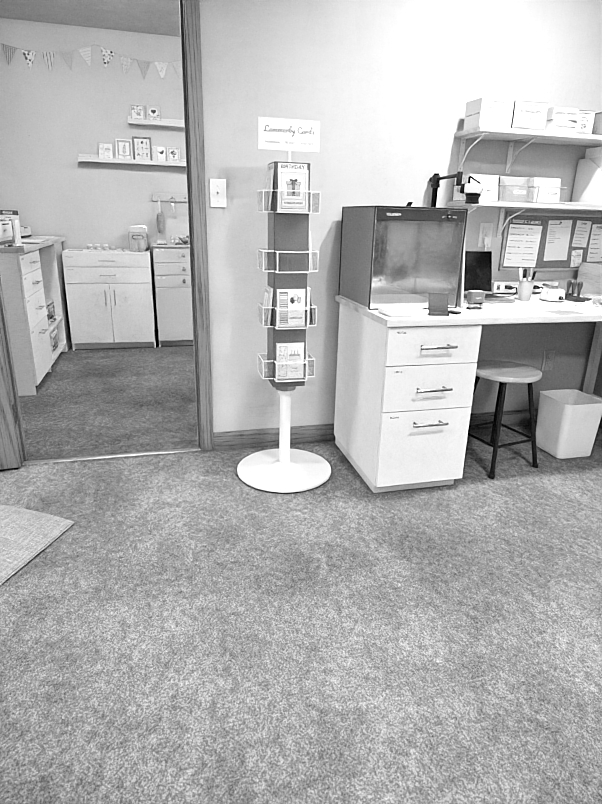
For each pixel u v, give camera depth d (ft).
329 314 8.589
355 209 7.488
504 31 7.900
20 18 12.982
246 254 7.967
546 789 3.669
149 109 14.344
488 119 7.675
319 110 7.598
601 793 3.653
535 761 3.857
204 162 7.395
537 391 10.111
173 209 15.092
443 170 8.322
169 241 15.537
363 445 7.748
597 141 8.213
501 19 7.836
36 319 11.318
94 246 15.079
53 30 13.318
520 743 3.987
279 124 6.577
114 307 14.606
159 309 14.960
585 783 3.715
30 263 11.083
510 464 8.557
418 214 6.972
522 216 8.869
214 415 8.633
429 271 8.170
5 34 13.105
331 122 7.689
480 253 8.639
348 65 7.510
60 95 13.774
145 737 3.953
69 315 14.381
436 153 8.212
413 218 6.972
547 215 8.967
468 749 3.931
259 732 4.015
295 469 7.936
